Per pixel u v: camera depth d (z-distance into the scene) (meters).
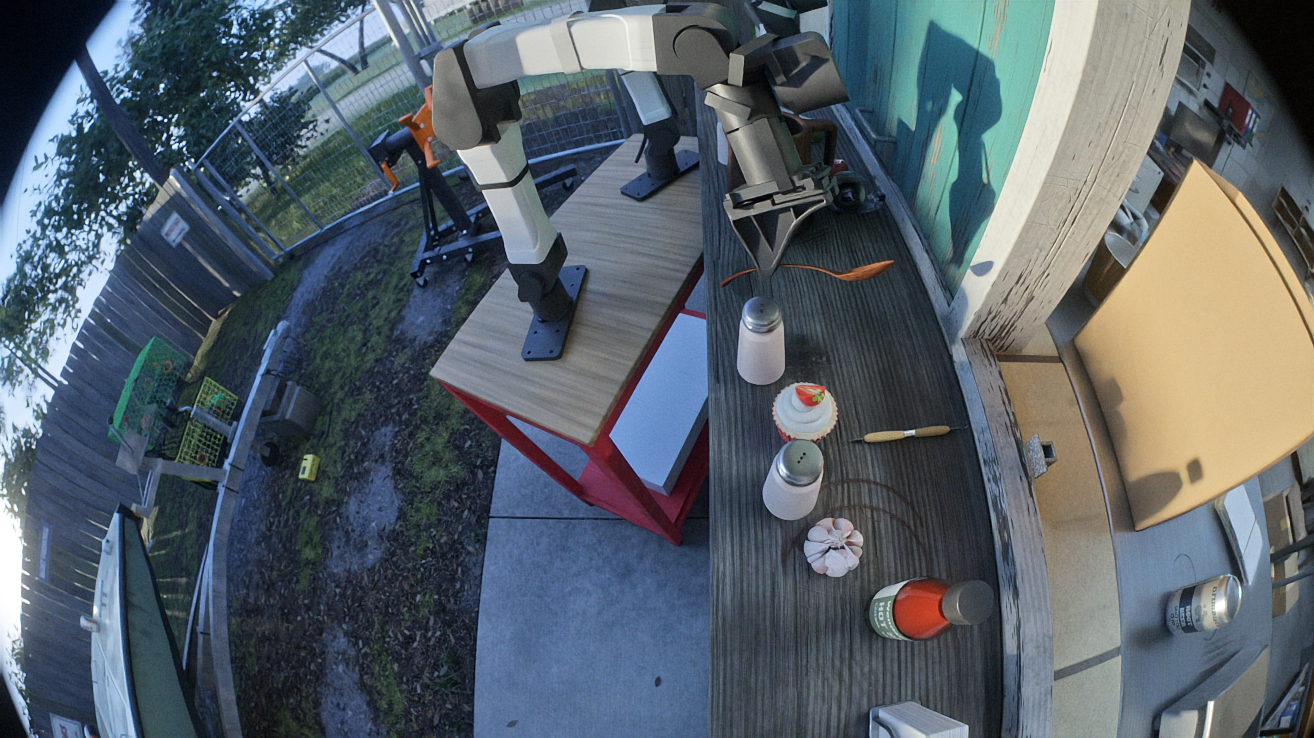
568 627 1.306
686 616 1.265
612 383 0.618
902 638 0.298
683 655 1.217
